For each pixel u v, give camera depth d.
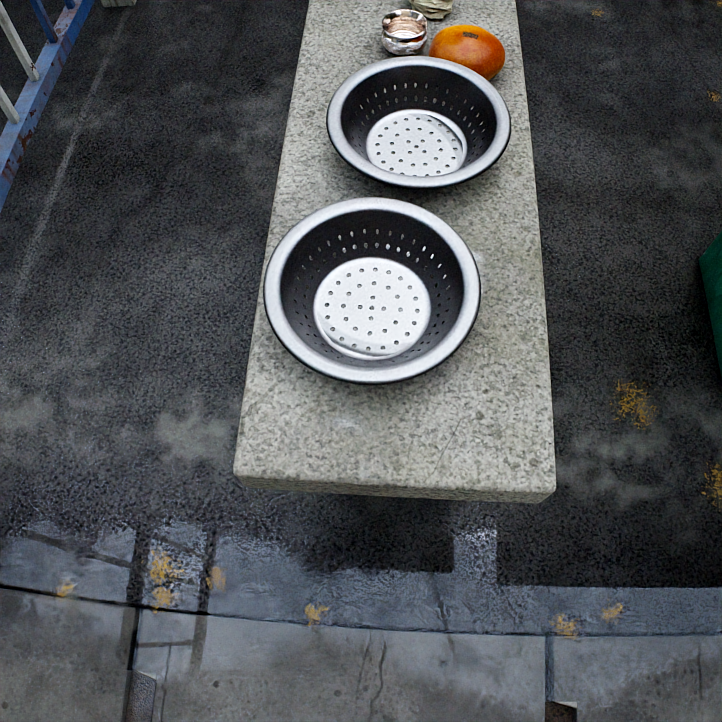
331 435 0.587
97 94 1.381
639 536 0.954
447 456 0.577
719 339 1.071
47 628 0.902
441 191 0.705
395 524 0.970
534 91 1.360
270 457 0.579
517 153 0.729
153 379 1.078
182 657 0.887
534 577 0.932
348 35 0.822
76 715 0.848
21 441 1.031
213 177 1.264
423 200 0.700
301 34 1.450
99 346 1.106
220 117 1.336
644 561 0.937
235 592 0.928
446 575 0.936
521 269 0.661
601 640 0.890
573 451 1.015
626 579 0.927
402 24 0.807
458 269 0.606
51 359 1.096
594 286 1.145
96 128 1.334
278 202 0.702
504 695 0.861
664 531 0.956
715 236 1.192
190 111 1.347
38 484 0.999
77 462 1.015
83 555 0.951
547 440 0.582
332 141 0.672
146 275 1.167
